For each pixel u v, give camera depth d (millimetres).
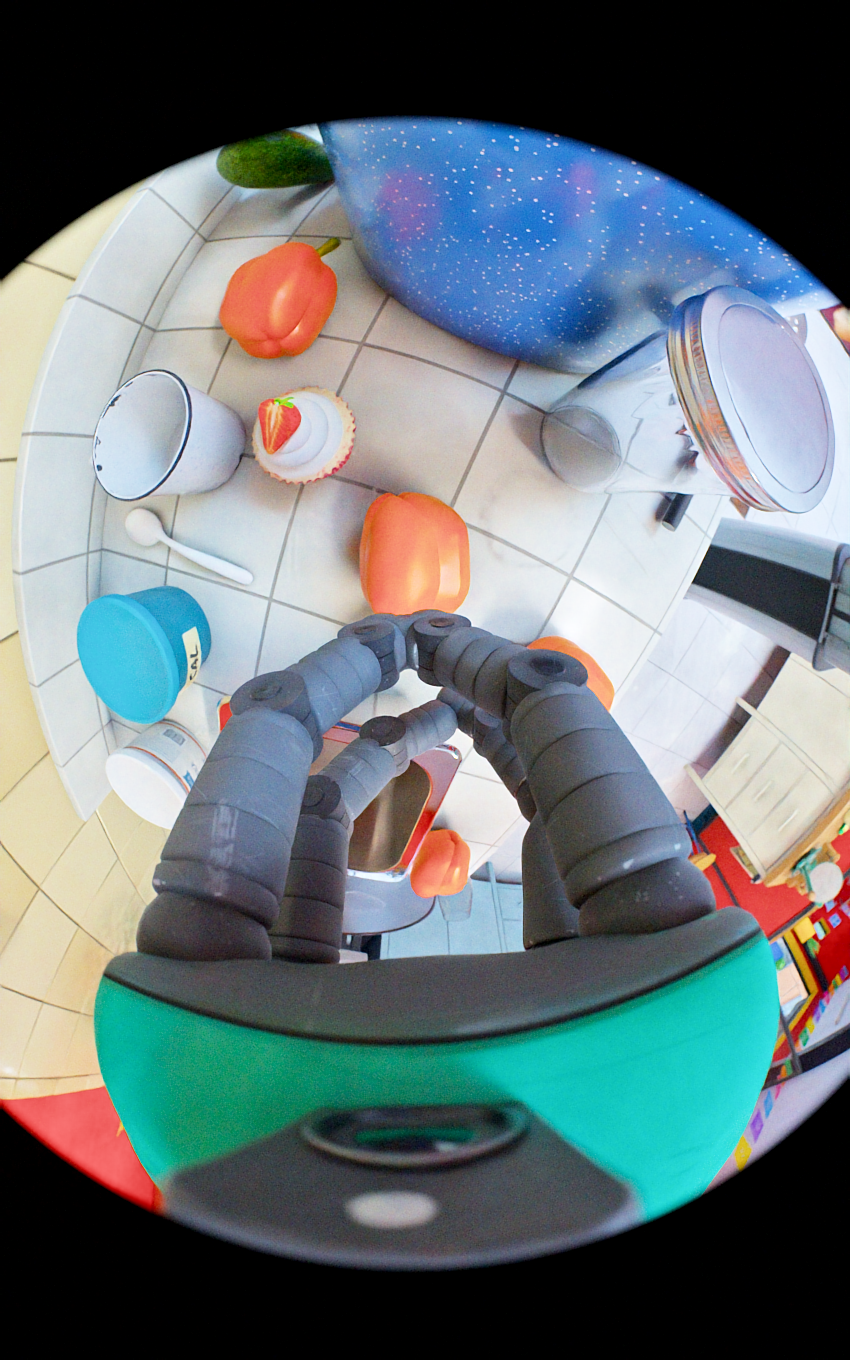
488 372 165
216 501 212
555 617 260
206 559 224
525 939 59
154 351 131
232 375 159
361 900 729
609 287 56
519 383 168
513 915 1567
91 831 328
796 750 850
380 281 114
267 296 88
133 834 460
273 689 67
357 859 286
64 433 112
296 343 126
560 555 234
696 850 1614
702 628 1103
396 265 88
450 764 208
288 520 224
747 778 1078
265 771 51
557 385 165
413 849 256
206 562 225
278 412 127
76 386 94
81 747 269
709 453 62
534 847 73
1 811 158
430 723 116
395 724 114
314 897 65
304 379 167
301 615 263
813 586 344
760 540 465
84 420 123
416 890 350
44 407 81
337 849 79
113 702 219
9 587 140
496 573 244
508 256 57
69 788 254
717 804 1201
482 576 246
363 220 55
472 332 135
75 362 78
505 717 73
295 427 135
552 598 252
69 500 154
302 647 277
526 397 173
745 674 1202
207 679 294
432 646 86
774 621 481
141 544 217
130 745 268
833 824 584
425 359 161
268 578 247
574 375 158
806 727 820
